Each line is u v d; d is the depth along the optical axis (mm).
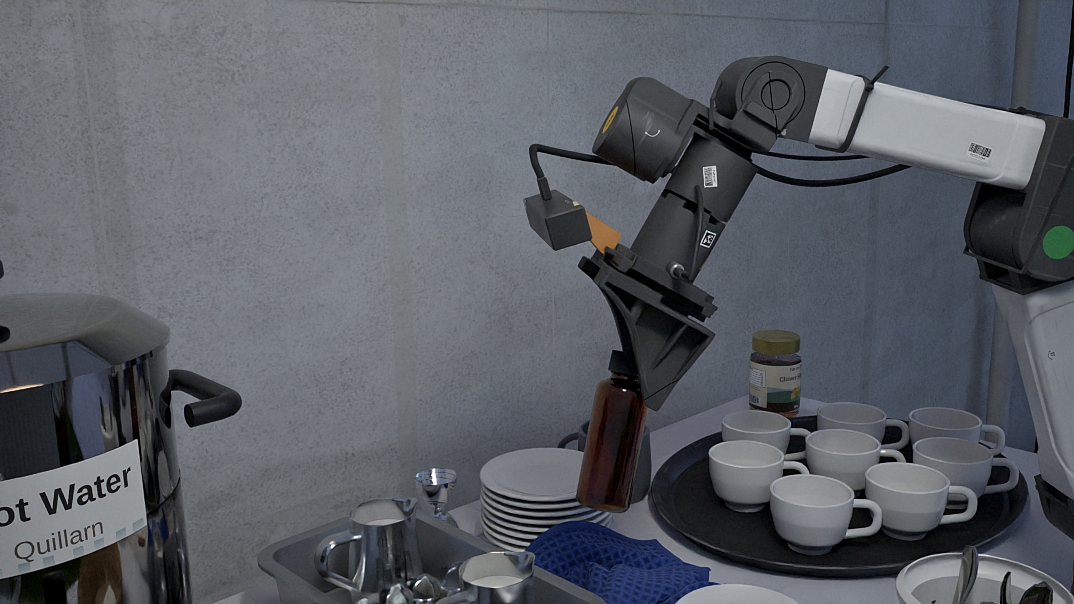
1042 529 1100
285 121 1107
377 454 1256
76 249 971
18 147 919
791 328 1886
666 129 752
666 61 1535
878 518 1032
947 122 766
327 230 1164
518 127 1343
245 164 1081
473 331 1334
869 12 1925
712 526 1113
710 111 745
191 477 1087
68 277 969
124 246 1005
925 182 2177
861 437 1211
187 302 1057
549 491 1064
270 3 1075
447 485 1048
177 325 1053
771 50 1717
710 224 767
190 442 1080
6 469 534
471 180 1296
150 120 1003
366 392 1232
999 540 1076
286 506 1177
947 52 2160
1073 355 815
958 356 2436
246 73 1066
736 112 751
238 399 684
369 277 1211
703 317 794
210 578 1121
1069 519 862
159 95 1005
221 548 1124
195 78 1028
